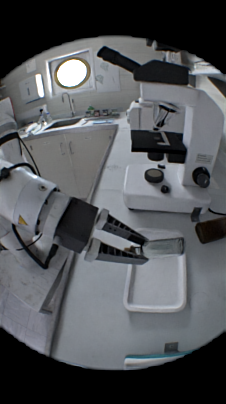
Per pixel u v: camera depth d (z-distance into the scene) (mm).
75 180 1549
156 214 435
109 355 179
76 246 189
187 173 389
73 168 1444
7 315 815
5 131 366
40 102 1455
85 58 1096
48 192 177
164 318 233
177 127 698
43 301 424
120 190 522
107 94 1383
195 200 381
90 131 1157
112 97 1406
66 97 1422
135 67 212
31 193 166
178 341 185
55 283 498
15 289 445
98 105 1490
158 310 238
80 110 1546
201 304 238
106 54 192
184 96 247
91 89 1343
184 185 425
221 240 345
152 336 206
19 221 167
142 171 487
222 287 252
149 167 502
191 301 249
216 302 230
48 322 846
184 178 404
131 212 448
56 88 1391
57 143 1258
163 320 230
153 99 268
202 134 302
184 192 403
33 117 1608
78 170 1455
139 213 443
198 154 342
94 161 1364
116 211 455
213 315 209
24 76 1140
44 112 1515
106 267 333
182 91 239
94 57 1025
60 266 533
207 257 319
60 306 259
